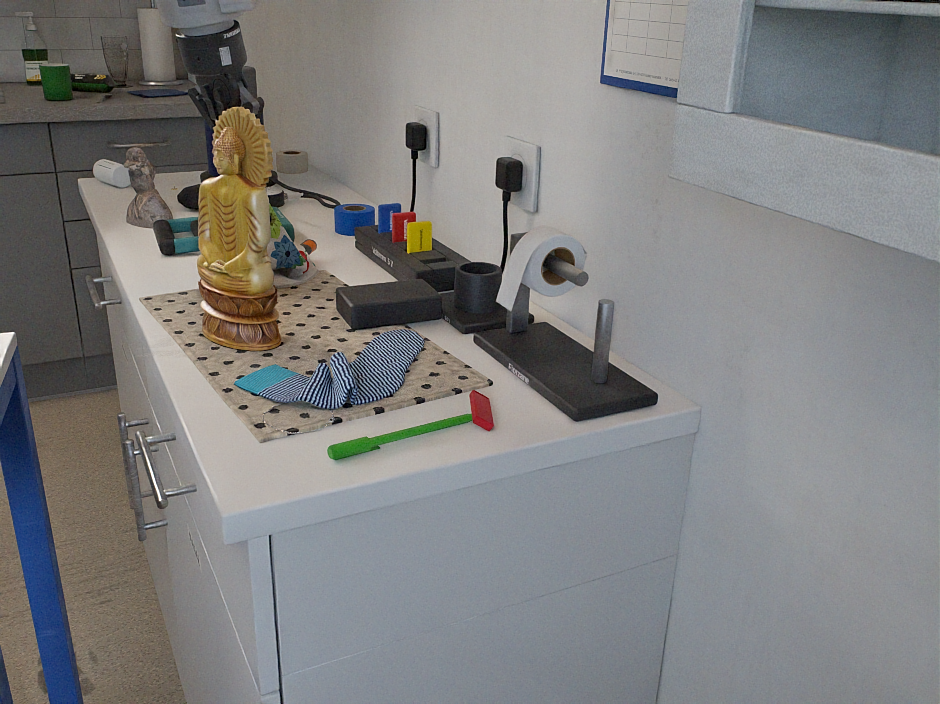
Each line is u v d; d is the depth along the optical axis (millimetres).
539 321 1101
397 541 785
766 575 849
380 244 1273
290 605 758
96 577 1999
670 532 949
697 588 949
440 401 886
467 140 1273
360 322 1040
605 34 931
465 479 788
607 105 962
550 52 1047
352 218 1421
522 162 1125
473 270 1121
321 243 1389
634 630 982
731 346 845
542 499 846
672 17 833
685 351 907
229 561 825
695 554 943
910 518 692
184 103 2574
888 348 687
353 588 782
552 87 1054
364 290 1078
